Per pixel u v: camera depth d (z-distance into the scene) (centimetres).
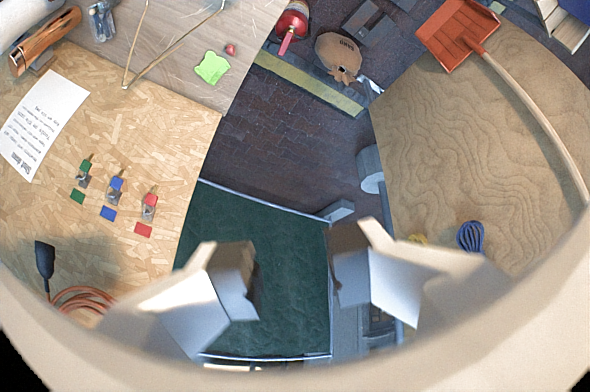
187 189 46.5
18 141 20.1
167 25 44.1
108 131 40.4
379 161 193.0
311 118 184.7
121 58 49.1
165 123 52.0
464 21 82.4
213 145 212.6
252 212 233.8
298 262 224.7
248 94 167.8
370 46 131.2
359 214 320.0
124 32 43.4
